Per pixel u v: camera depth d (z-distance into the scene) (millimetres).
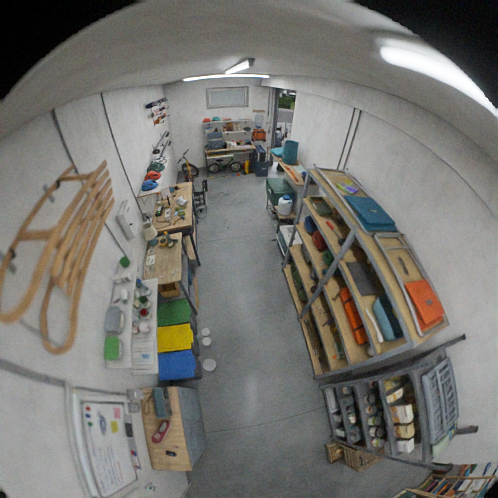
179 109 2906
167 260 1970
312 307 2088
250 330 2558
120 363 1003
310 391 2174
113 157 1170
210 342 2357
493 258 391
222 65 894
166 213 2256
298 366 2331
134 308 1423
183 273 2347
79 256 606
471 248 555
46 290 579
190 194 2562
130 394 1131
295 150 2222
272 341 2489
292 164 2437
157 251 2033
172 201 2490
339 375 2256
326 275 1672
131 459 834
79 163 735
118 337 1081
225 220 3558
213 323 2596
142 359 1328
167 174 3264
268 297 2792
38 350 472
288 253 2623
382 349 1080
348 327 1556
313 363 2251
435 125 409
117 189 1333
